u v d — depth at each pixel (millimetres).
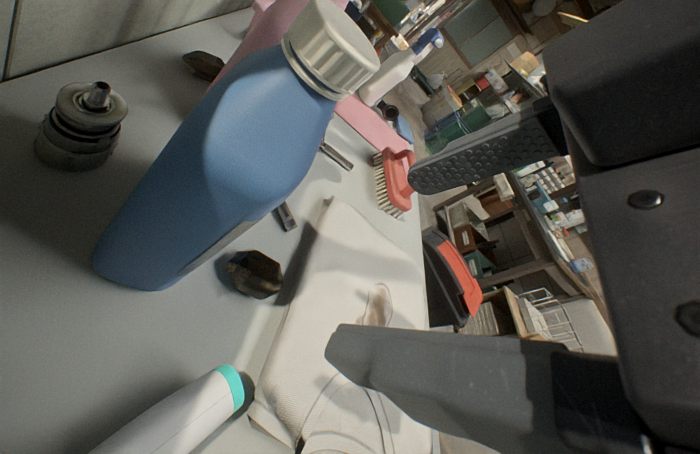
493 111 4032
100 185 219
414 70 5930
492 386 52
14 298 161
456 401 54
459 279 1236
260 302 261
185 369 198
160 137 277
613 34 53
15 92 212
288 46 128
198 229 146
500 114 3856
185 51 365
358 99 715
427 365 63
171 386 188
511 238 2547
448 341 65
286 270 299
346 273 345
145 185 138
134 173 242
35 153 201
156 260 169
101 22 258
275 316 264
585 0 4192
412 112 4235
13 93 211
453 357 60
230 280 252
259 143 123
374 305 334
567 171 4143
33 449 140
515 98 3704
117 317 187
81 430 153
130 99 275
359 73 128
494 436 53
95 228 203
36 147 199
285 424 214
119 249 165
